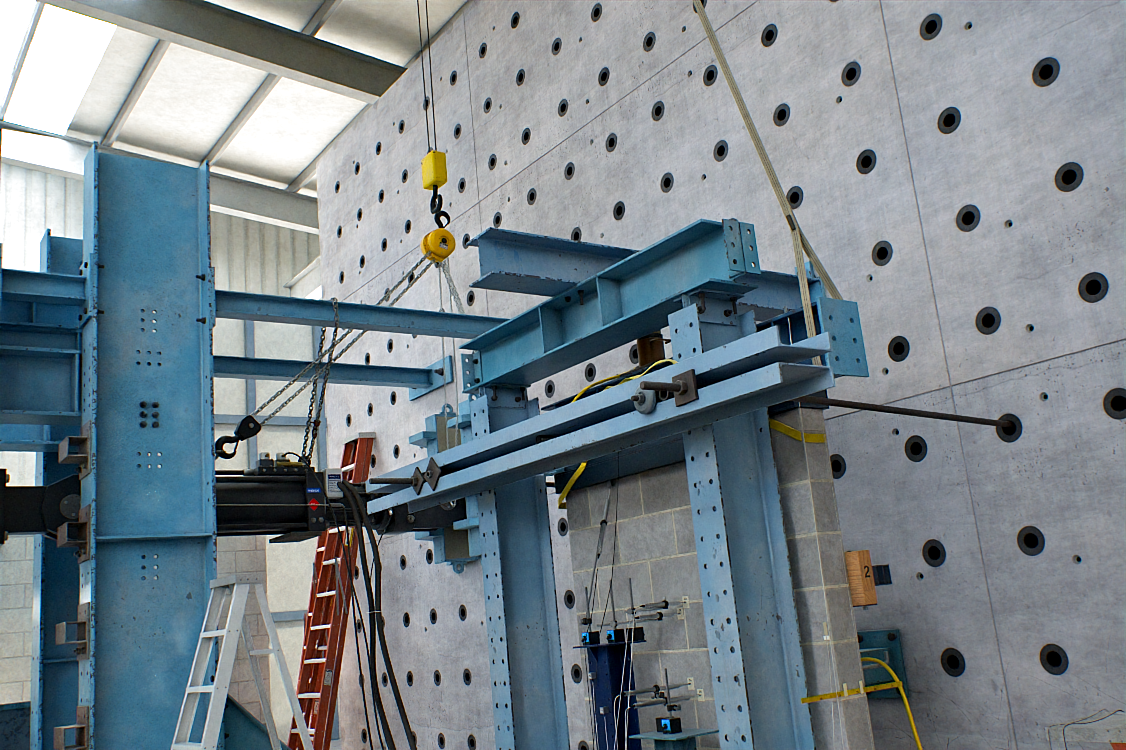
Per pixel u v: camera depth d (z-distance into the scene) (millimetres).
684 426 4008
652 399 3753
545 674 5125
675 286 4320
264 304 6844
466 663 8430
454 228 8996
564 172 7698
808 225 5753
